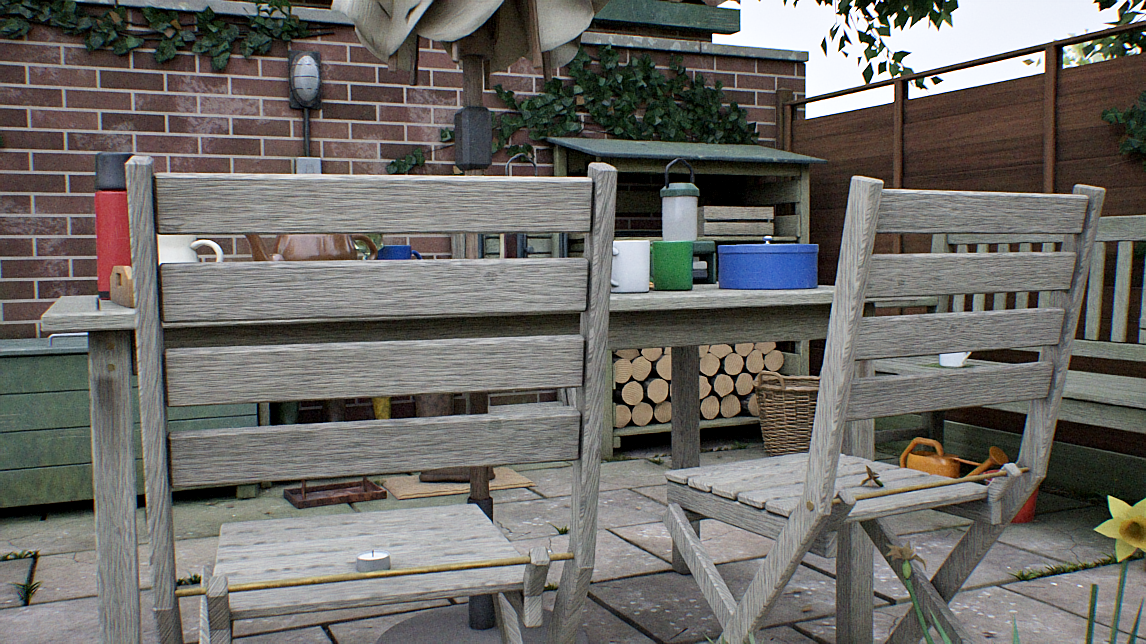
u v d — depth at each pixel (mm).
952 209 1344
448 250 4330
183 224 940
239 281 967
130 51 3796
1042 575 2617
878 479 1609
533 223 1032
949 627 1693
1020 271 1441
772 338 1958
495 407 4232
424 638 2075
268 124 4008
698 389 2644
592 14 1983
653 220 4722
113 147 3788
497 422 1076
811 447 1365
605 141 4472
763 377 4565
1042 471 1569
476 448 1077
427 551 1286
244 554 1282
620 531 3079
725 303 1829
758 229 4523
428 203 997
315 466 1033
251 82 3975
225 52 3910
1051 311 1497
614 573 2670
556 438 1100
